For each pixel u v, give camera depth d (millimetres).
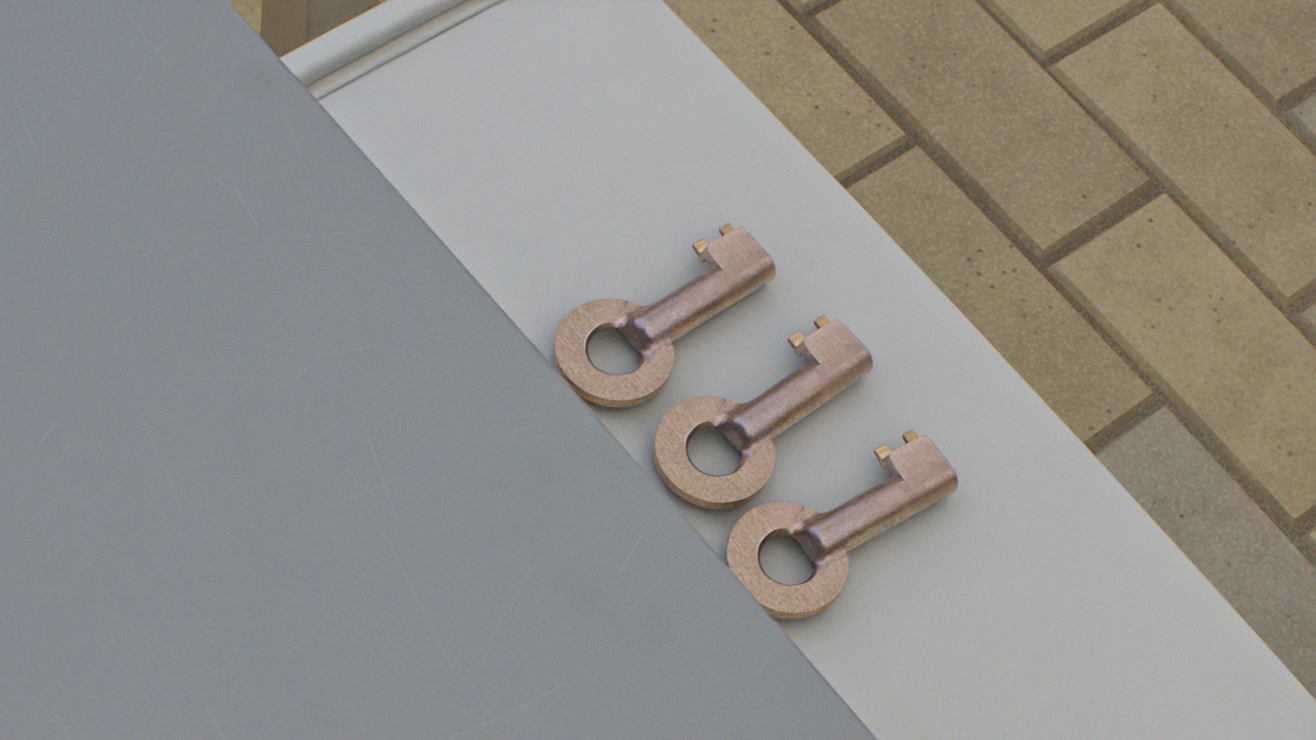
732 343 604
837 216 623
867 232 622
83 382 323
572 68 632
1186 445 1395
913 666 574
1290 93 1515
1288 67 1522
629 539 323
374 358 330
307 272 334
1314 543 1380
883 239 622
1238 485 1389
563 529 322
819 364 593
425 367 330
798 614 570
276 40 1072
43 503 315
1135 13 1530
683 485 579
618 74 633
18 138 337
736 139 629
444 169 615
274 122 343
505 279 604
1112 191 1462
